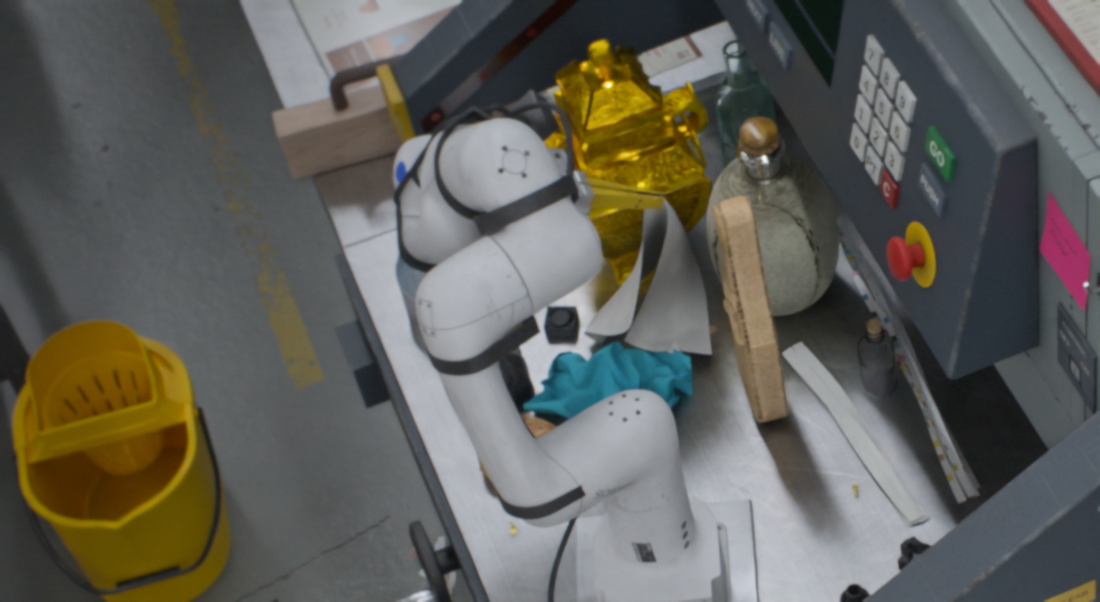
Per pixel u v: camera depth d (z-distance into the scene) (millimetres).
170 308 3888
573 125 2461
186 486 3368
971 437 2441
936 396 2478
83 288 3932
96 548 3358
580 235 2023
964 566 1980
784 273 2471
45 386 3460
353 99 2722
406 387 2544
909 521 2374
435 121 2643
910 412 2468
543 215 2007
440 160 2081
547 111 2218
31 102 4227
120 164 4110
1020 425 2446
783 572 2355
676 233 2424
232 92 4202
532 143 2012
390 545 3551
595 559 2279
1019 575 1987
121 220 4024
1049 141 1895
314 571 3532
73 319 3890
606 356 2489
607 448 2108
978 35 1966
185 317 3873
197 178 4073
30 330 3883
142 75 4249
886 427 2458
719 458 2450
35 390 3420
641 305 2590
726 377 2517
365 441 3680
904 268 2078
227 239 3976
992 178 1937
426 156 2135
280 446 3688
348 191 2736
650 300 2459
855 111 2156
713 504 2403
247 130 4138
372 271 2654
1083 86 1908
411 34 2877
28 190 4088
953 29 2006
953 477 2407
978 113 1942
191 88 4217
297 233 3972
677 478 2186
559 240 2014
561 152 2335
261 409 3738
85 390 3520
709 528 2292
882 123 2117
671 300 2545
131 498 3629
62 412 3485
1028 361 2186
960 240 2020
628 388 2505
